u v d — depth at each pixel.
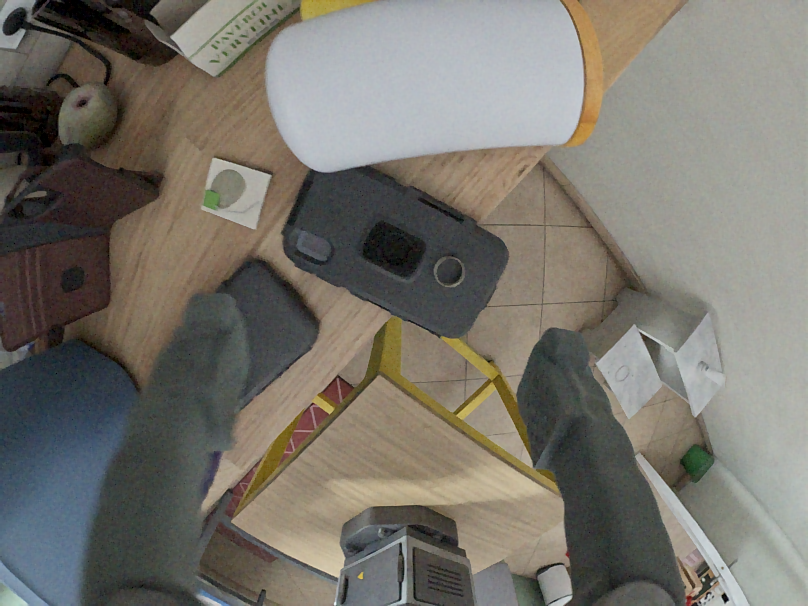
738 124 0.235
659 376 1.023
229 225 0.230
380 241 0.212
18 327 0.119
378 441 0.453
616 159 0.656
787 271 0.286
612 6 0.149
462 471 0.470
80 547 0.120
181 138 0.209
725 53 0.159
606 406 0.074
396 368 0.483
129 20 0.103
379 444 0.455
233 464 0.296
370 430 0.448
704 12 0.133
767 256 0.335
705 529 1.042
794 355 0.332
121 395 0.240
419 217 0.213
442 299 0.228
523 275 1.156
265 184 0.217
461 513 0.501
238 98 0.202
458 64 0.109
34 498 0.084
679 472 1.515
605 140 0.632
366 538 0.463
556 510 0.508
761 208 0.292
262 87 0.200
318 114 0.128
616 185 0.752
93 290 0.218
